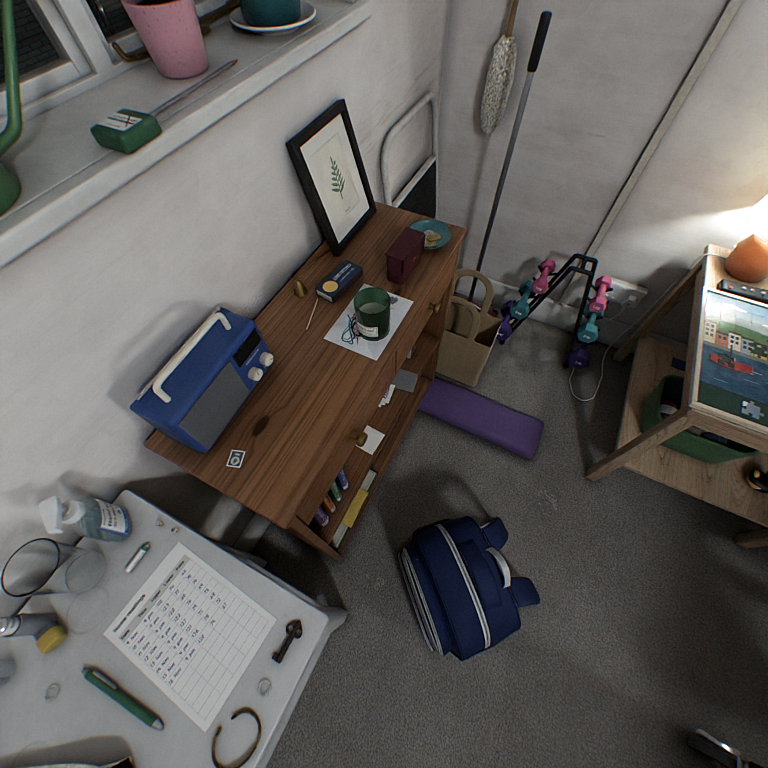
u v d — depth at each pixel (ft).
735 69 2.990
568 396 5.214
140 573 1.900
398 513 4.431
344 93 2.617
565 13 3.183
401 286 2.738
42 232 1.296
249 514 3.922
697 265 4.033
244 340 2.011
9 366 1.442
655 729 3.416
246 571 1.898
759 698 3.518
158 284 1.886
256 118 2.028
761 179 3.433
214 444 2.117
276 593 1.846
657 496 4.492
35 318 1.458
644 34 3.069
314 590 4.029
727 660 3.669
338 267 2.756
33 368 1.521
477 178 4.647
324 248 2.965
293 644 1.737
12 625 1.590
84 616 1.806
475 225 5.175
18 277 1.358
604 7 3.054
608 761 3.311
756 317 3.340
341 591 4.020
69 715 1.617
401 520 4.389
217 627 1.774
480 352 4.612
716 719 3.445
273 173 2.303
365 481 4.248
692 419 3.045
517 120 3.378
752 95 3.057
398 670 3.663
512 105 3.877
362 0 2.362
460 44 3.680
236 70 1.841
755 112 3.123
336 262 2.879
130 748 1.560
